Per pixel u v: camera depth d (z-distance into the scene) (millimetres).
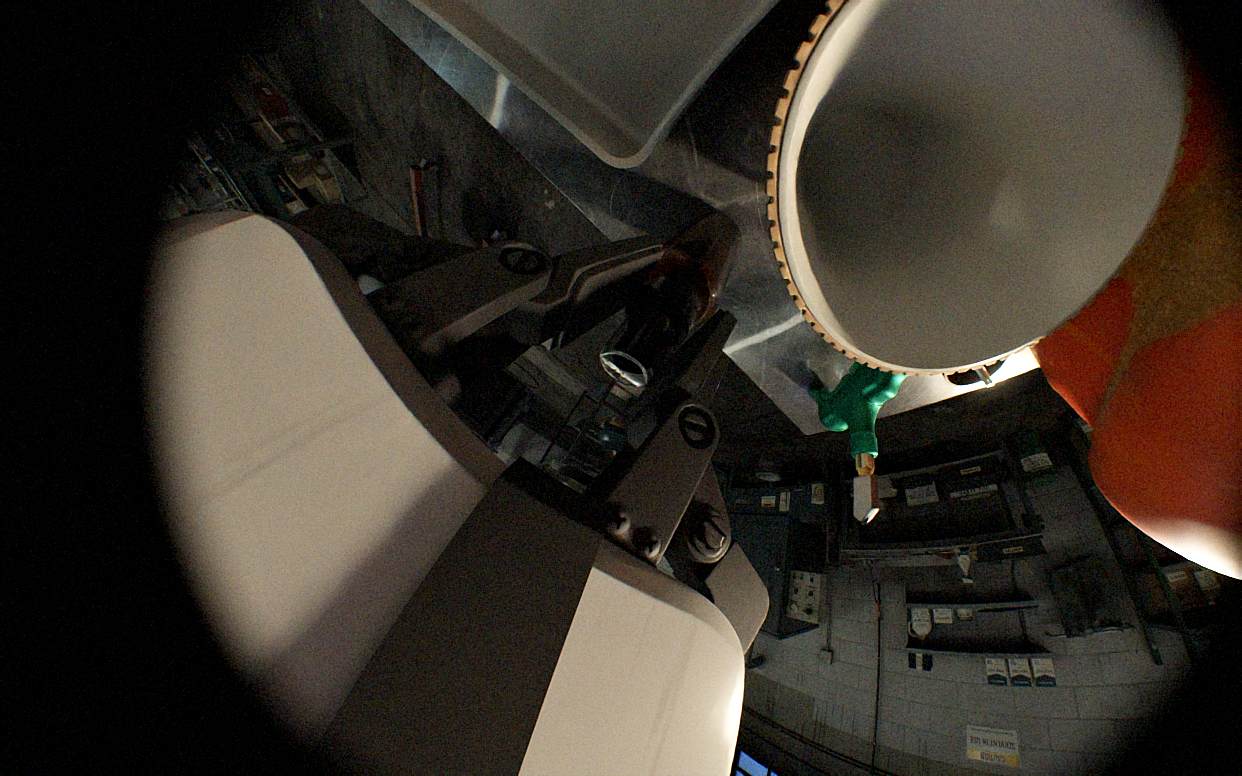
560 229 1065
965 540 1017
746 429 2090
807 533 2028
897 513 1918
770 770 748
